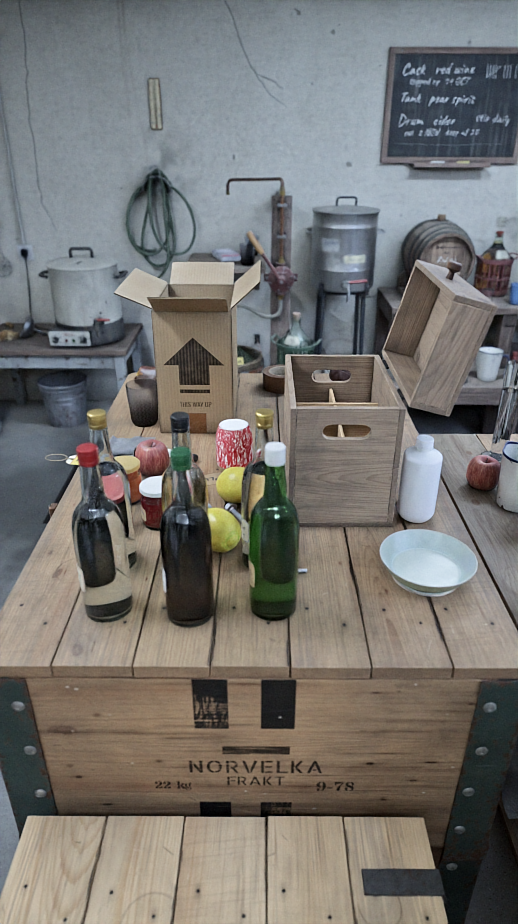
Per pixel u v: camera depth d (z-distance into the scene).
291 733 0.957
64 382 3.735
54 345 3.302
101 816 1.007
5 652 0.917
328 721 0.944
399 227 3.504
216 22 3.065
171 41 3.103
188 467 0.863
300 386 1.371
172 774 1.003
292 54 3.125
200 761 0.988
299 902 0.896
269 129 3.281
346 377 1.802
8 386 3.953
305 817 1.006
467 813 1.042
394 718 0.941
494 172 3.373
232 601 1.016
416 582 1.039
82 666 0.895
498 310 3.215
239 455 1.382
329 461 1.139
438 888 0.909
